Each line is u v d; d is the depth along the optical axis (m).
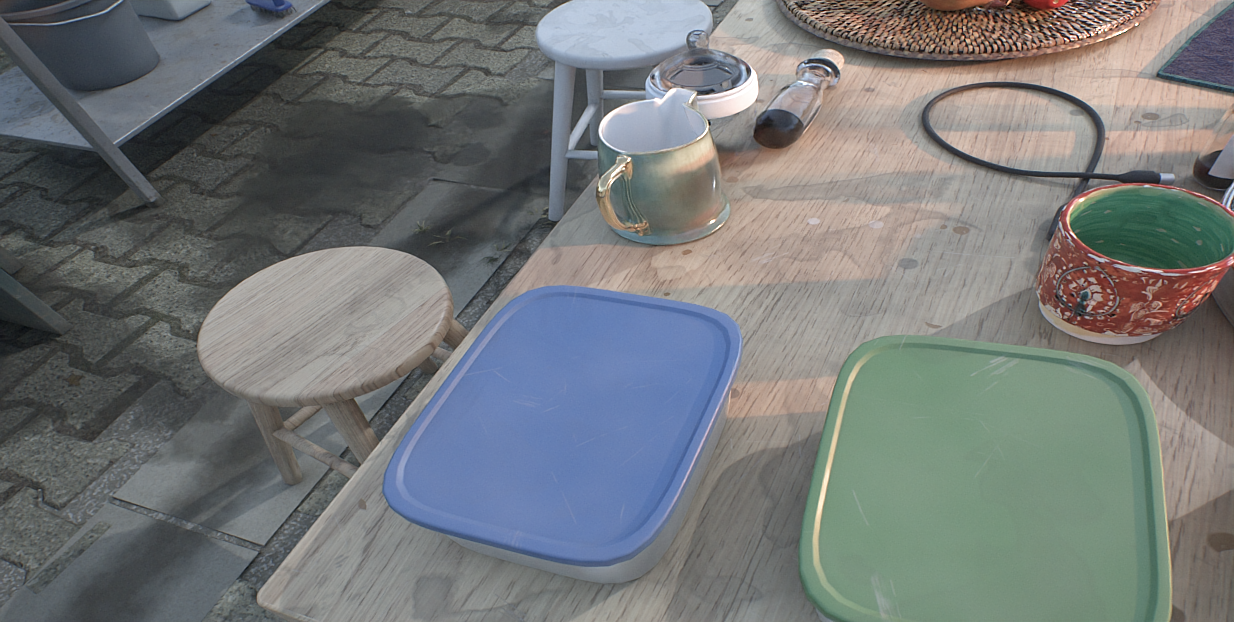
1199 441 0.452
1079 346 0.505
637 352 0.454
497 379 0.451
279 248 1.809
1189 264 0.493
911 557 0.356
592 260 0.605
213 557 1.295
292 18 2.182
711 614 0.413
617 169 0.532
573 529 0.383
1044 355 0.421
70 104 1.719
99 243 1.894
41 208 2.019
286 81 2.335
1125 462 0.377
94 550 1.327
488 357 0.463
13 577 1.311
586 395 0.437
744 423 0.491
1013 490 0.373
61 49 1.896
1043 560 0.349
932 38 0.742
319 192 1.941
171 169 2.080
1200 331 0.503
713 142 0.563
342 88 2.274
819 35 0.773
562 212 1.767
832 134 0.682
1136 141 0.635
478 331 0.567
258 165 2.051
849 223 0.604
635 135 0.604
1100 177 0.599
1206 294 0.459
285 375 0.970
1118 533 0.354
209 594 1.249
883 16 0.796
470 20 2.483
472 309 1.624
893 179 0.634
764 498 0.455
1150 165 0.614
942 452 0.390
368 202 1.896
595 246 0.616
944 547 0.358
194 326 1.666
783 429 0.485
